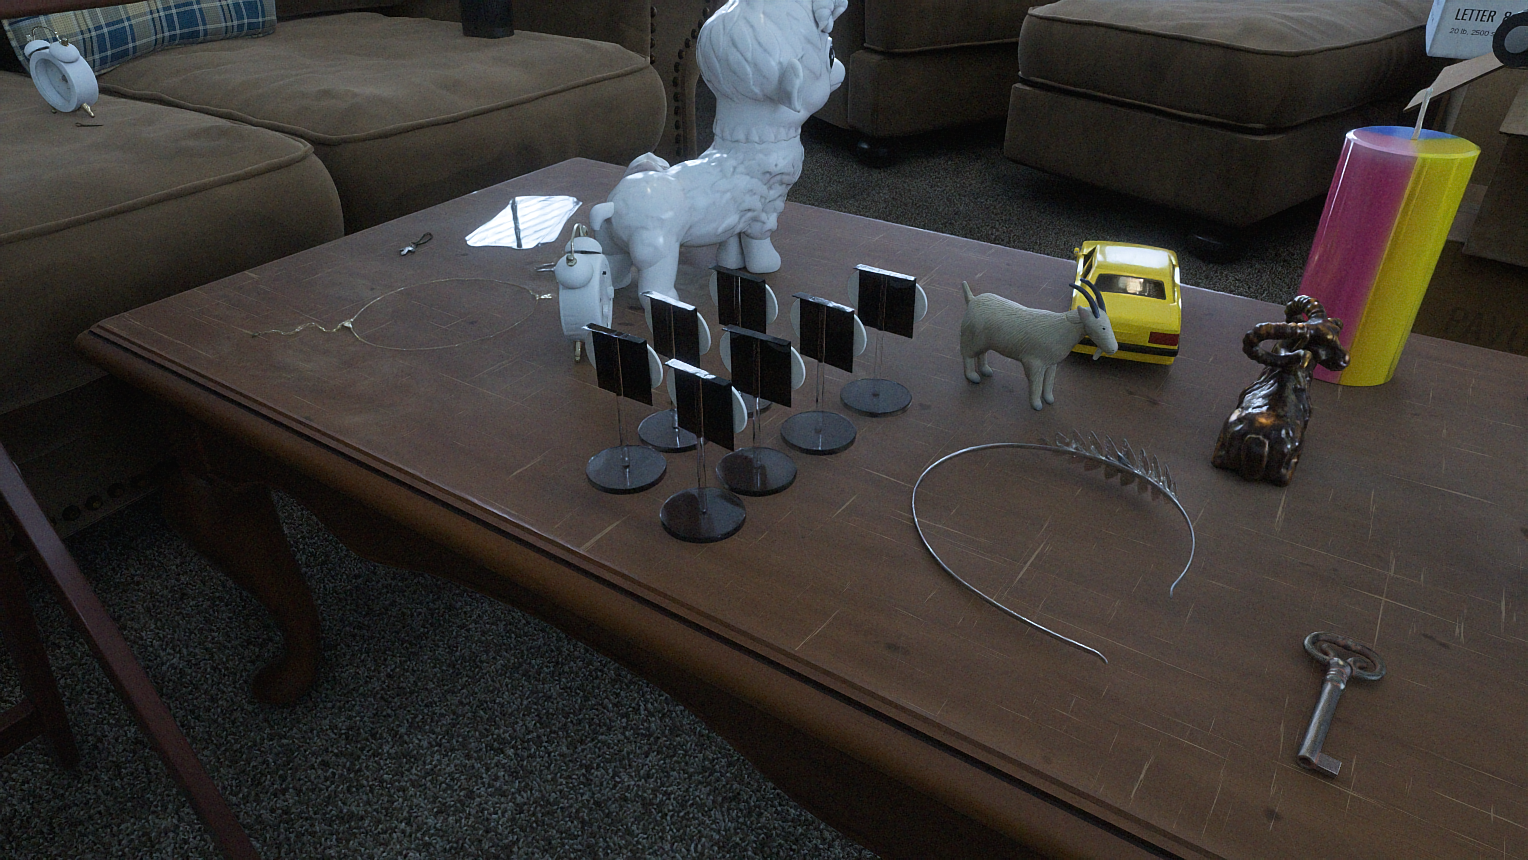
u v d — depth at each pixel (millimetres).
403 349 671
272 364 656
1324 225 607
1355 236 586
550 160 1216
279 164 944
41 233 789
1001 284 770
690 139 1626
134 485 1006
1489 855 338
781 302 741
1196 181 1754
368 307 735
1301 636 431
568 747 859
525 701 906
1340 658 407
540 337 690
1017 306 594
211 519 768
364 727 887
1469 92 1516
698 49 709
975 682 408
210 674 936
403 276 787
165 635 983
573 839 787
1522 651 423
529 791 821
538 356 665
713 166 728
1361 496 522
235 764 849
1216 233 1794
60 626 993
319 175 980
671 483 534
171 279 861
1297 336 530
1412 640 429
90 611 626
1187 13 1752
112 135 934
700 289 763
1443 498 520
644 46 1462
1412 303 597
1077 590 458
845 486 531
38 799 813
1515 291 1236
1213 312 723
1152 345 620
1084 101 1891
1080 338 565
